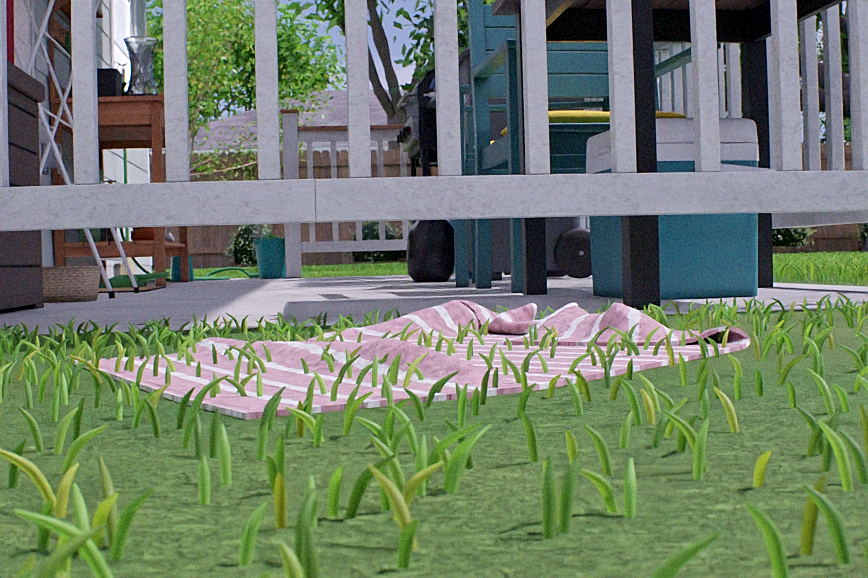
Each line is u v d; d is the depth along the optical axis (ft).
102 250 17.800
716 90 5.807
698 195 5.799
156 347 4.145
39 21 17.009
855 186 5.888
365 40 5.615
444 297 9.094
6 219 5.444
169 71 5.519
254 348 3.497
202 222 5.543
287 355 3.313
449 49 5.659
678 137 7.458
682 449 1.742
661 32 9.245
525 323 4.209
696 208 5.800
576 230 14.956
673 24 9.254
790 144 5.855
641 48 6.166
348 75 5.611
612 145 5.820
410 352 2.894
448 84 5.663
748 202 5.828
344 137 22.615
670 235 7.475
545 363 2.876
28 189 5.452
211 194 5.545
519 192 5.702
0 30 5.429
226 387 2.718
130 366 3.174
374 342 3.082
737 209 5.823
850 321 4.313
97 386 2.725
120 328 5.730
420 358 2.661
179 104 5.528
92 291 10.632
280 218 5.582
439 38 5.653
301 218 5.593
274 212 5.579
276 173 5.585
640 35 6.164
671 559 0.893
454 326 4.397
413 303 8.020
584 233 14.955
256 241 22.832
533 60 5.705
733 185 5.818
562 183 5.724
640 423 2.033
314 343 3.350
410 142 19.770
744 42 9.340
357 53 5.613
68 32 18.208
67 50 18.187
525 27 5.700
